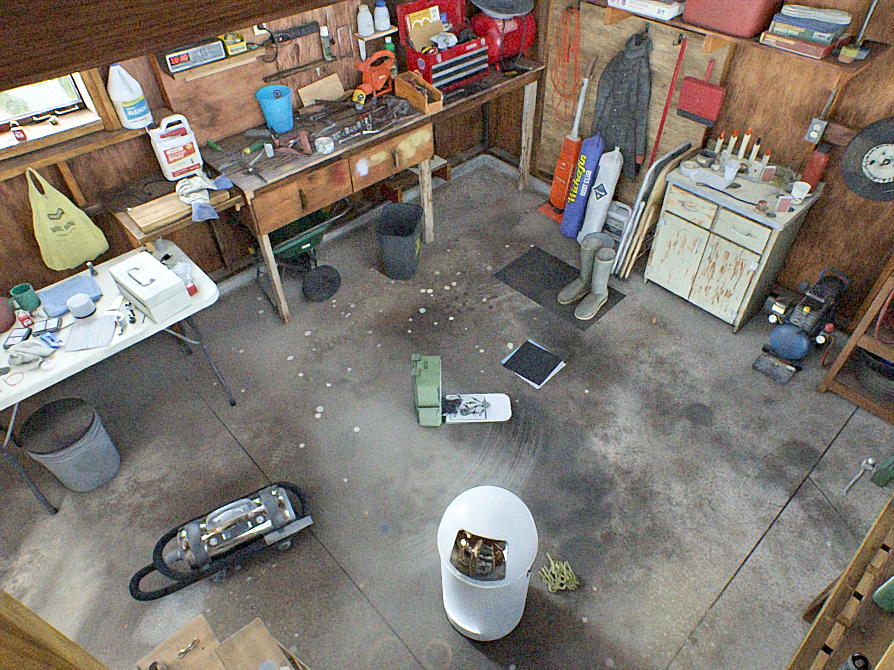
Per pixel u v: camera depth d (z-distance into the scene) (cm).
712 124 340.9
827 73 300.2
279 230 376.7
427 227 415.0
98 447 278.3
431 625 242.8
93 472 281.2
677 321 367.1
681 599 249.1
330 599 250.5
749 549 264.1
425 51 364.8
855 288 341.6
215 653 156.6
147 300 251.9
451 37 364.3
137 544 268.3
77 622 245.0
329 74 364.5
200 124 325.5
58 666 43.6
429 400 299.6
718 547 264.9
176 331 349.5
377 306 379.0
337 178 336.4
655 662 232.2
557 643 237.5
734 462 295.7
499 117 484.6
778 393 326.4
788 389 328.3
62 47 16.0
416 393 296.1
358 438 308.2
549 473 292.6
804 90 311.3
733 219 318.2
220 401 326.0
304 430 312.0
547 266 405.2
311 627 242.6
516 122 473.5
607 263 350.2
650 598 249.5
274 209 317.8
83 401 279.3
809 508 277.7
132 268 265.7
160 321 261.4
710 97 332.3
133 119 296.1
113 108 293.2
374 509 279.8
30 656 41.3
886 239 317.3
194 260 376.4
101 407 323.7
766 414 316.4
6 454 258.1
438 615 245.6
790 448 301.1
